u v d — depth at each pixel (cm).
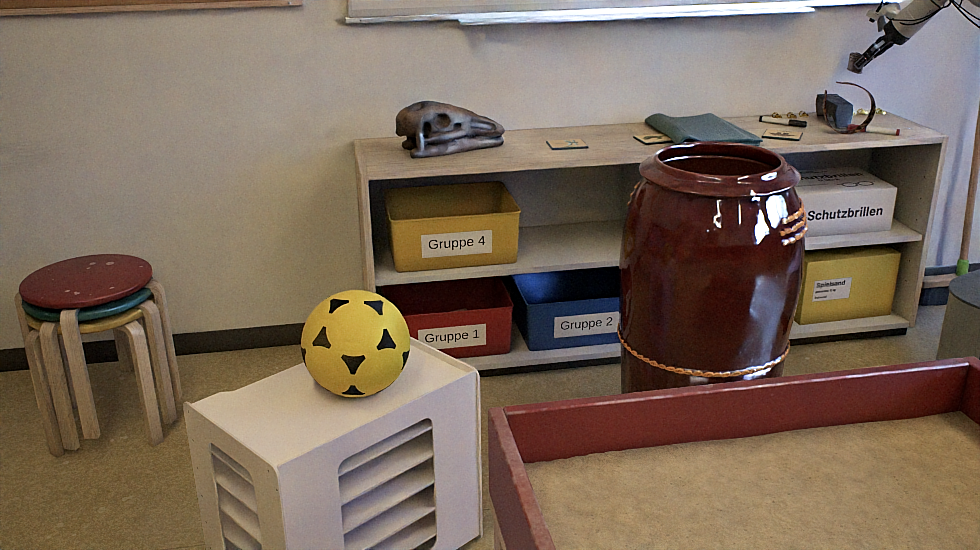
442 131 242.7
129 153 252.2
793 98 281.2
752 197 189.1
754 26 270.3
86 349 270.8
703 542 108.4
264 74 250.6
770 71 276.5
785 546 107.4
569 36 261.6
